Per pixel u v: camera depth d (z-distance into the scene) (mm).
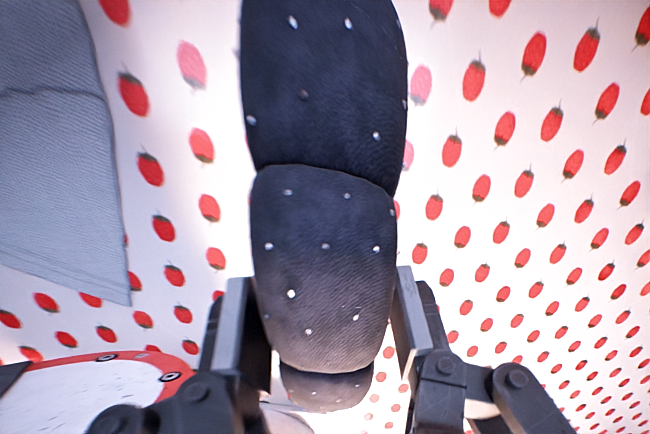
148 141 153
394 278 71
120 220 172
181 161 160
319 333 67
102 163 154
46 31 124
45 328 210
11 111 137
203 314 220
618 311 277
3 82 131
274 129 52
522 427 56
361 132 53
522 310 260
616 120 176
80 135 146
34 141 145
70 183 157
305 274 58
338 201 54
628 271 249
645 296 270
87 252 180
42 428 79
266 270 59
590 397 365
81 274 188
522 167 185
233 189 171
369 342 76
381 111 53
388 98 53
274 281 60
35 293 193
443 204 193
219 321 72
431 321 74
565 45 151
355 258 58
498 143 175
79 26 124
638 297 269
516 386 59
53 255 178
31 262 179
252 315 74
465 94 158
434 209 194
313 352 72
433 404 57
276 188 53
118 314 211
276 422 271
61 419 83
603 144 183
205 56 136
